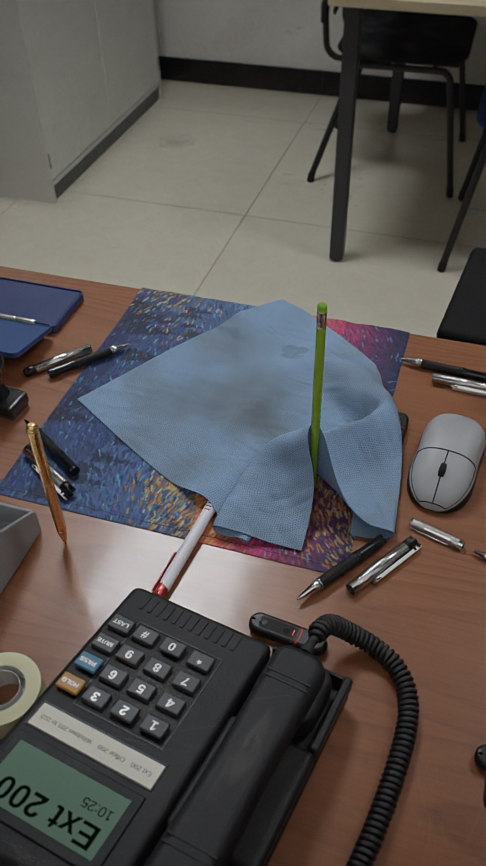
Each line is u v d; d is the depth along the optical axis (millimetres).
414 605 594
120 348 820
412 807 487
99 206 2653
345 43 1940
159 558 630
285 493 653
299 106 3257
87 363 807
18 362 818
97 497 678
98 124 2850
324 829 479
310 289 2267
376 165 2845
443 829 478
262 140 3018
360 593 603
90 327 861
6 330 828
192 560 628
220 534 646
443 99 3202
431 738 519
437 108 3217
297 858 467
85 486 687
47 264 2390
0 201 2691
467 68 3107
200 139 3034
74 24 2563
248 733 453
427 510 662
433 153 2909
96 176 2818
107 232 2525
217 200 2670
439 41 2436
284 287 2276
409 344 829
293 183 2752
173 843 400
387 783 484
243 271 2343
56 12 2450
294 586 608
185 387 781
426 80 3175
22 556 627
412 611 590
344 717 531
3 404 744
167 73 3479
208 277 2322
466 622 583
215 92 3385
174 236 2499
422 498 658
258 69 3346
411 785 497
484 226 2513
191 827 407
